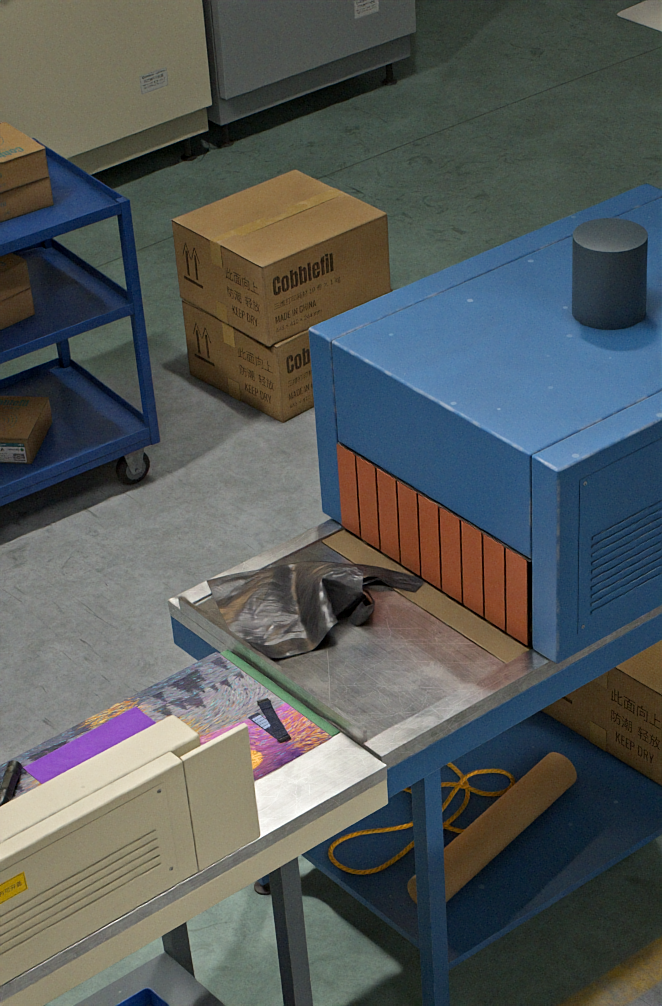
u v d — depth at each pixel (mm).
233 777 3604
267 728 3933
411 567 4250
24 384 6096
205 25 7197
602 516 3900
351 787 3824
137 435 5854
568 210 7112
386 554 4297
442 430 3959
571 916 4730
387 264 6164
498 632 4127
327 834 3847
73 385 6083
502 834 4559
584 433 3839
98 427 5918
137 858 3543
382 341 4087
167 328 6606
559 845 4624
